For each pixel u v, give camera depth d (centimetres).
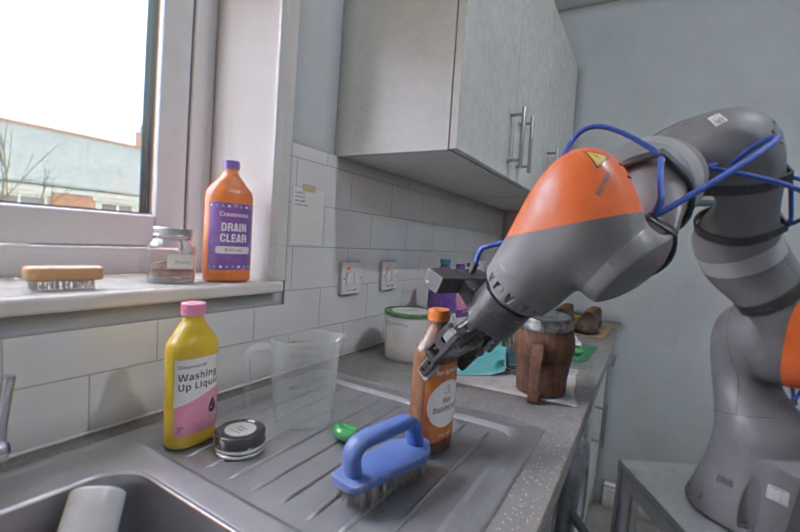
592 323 164.6
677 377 185.8
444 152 91.8
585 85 202.7
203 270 80.0
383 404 81.4
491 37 99.6
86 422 60.7
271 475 54.6
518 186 135.3
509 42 111.2
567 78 181.7
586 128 55.3
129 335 65.0
